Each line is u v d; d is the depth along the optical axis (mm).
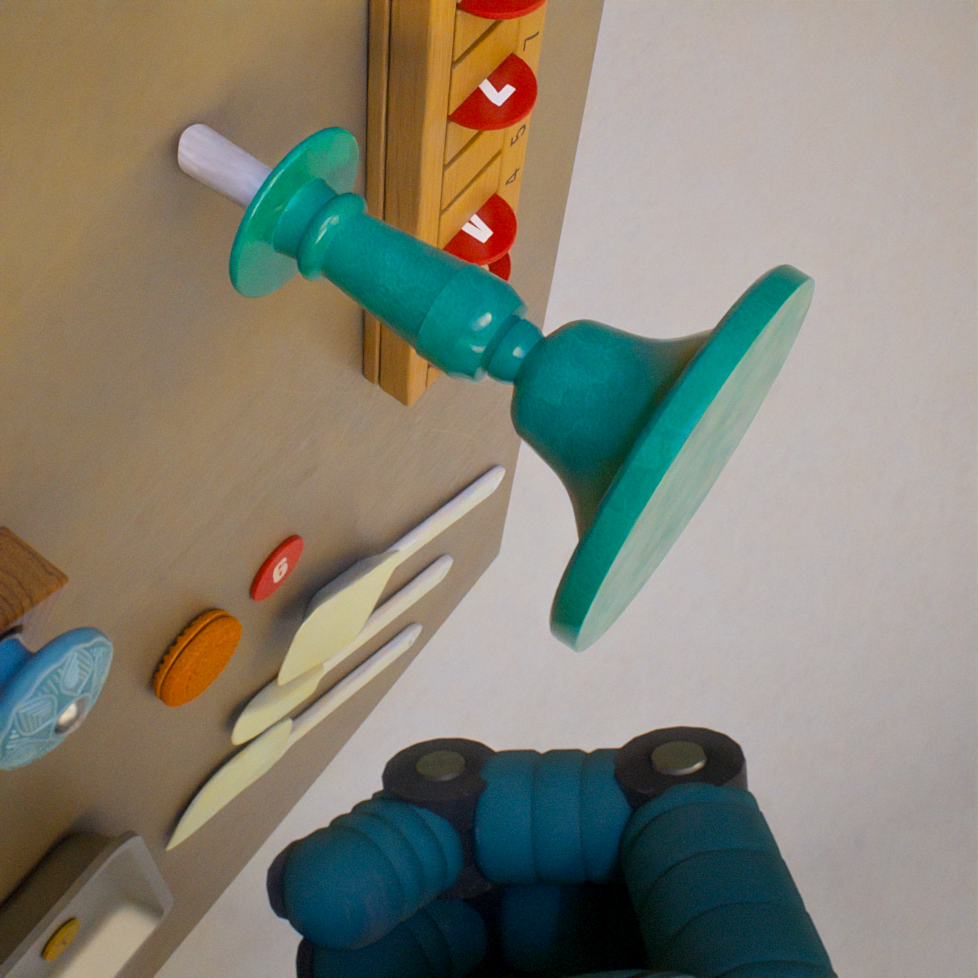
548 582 1088
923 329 1235
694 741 149
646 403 340
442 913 149
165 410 491
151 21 370
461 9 459
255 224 381
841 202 1309
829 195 1313
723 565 1102
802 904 124
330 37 455
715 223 1289
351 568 771
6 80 333
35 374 409
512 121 499
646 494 314
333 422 636
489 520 1004
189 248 448
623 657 1056
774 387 1195
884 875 968
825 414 1183
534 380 360
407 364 602
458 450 837
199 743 717
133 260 423
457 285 374
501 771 147
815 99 1378
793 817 990
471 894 146
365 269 382
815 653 1063
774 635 1070
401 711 1024
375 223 390
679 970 119
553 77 645
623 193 1303
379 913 136
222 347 503
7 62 330
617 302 1236
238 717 750
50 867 607
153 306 447
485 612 1071
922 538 1121
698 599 1085
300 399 590
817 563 1106
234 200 404
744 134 1349
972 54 1423
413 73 471
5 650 410
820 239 1284
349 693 894
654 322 1227
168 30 379
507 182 581
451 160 524
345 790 988
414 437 750
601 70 1385
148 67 379
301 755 912
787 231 1288
